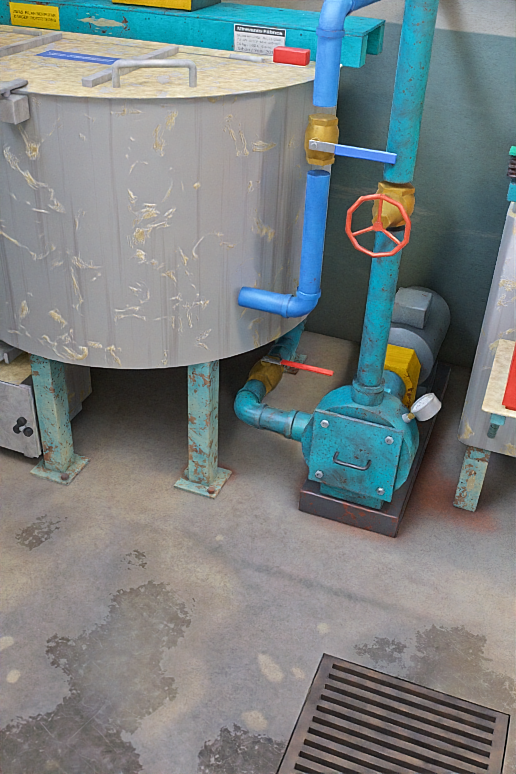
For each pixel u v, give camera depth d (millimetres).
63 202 1637
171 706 1570
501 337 1775
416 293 2252
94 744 1494
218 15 1879
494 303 1743
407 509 2080
